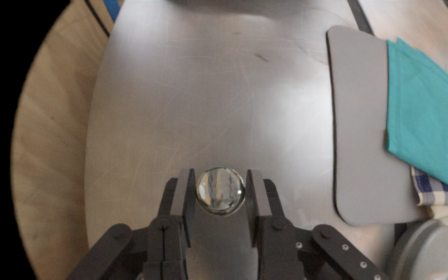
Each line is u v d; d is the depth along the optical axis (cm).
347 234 14.7
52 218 19.0
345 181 14.8
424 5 22.8
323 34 16.7
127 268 7.3
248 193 11.6
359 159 15.2
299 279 6.1
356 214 14.6
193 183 11.6
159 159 13.2
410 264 12.6
